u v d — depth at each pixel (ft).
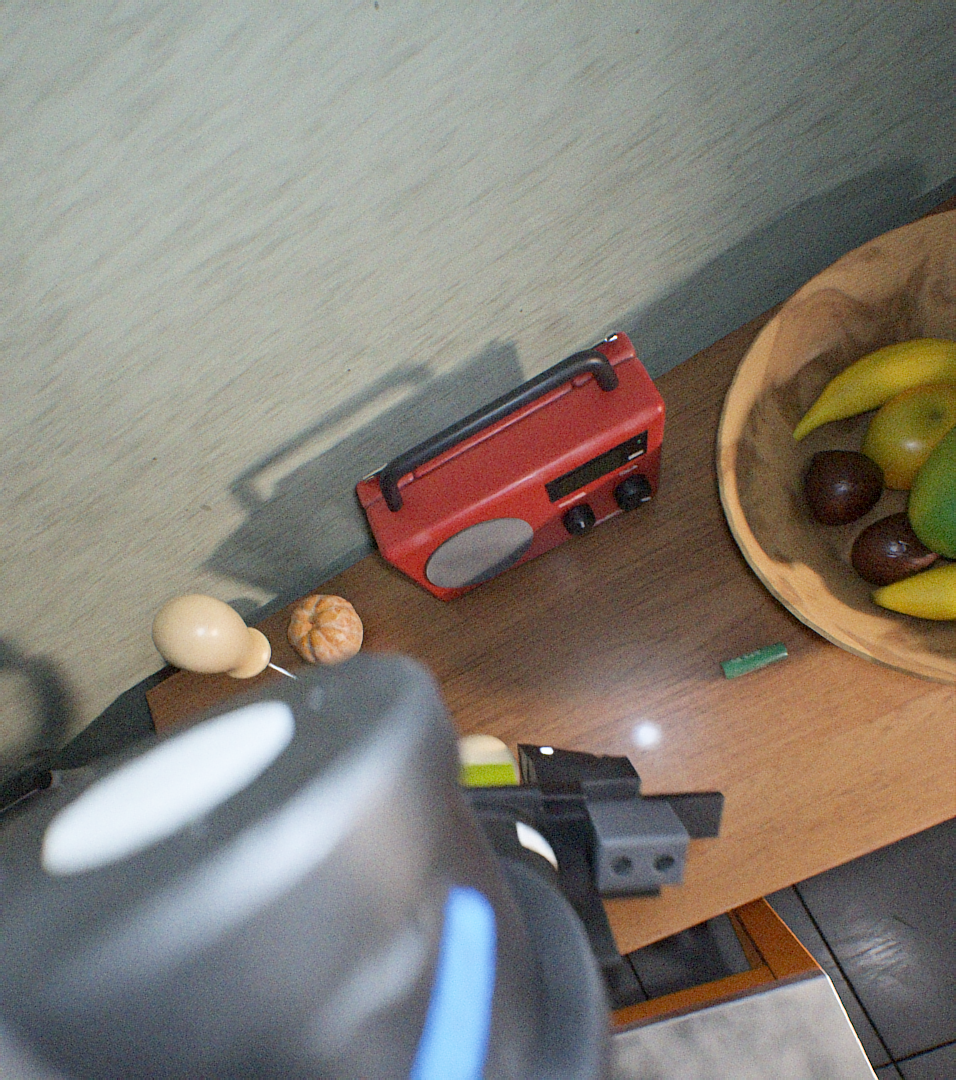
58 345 0.848
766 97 0.990
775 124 1.046
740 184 1.134
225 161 0.738
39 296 0.782
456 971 0.171
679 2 0.802
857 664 1.269
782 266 1.417
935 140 1.260
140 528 1.259
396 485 1.108
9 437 0.942
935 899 3.356
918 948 3.344
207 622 0.867
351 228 0.882
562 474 1.139
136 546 1.304
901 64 1.049
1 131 0.627
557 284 1.158
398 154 0.819
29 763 2.070
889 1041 3.317
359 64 0.710
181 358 0.950
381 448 1.371
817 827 1.244
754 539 1.147
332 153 0.782
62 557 1.234
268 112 0.713
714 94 0.944
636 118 0.923
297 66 0.686
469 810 0.217
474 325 1.159
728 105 0.973
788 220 1.283
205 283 0.861
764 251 1.340
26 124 0.630
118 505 1.173
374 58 0.711
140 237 0.772
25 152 0.650
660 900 1.311
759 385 1.184
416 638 1.585
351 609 1.527
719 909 1.274
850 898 3.476
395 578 1.632
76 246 0.750
